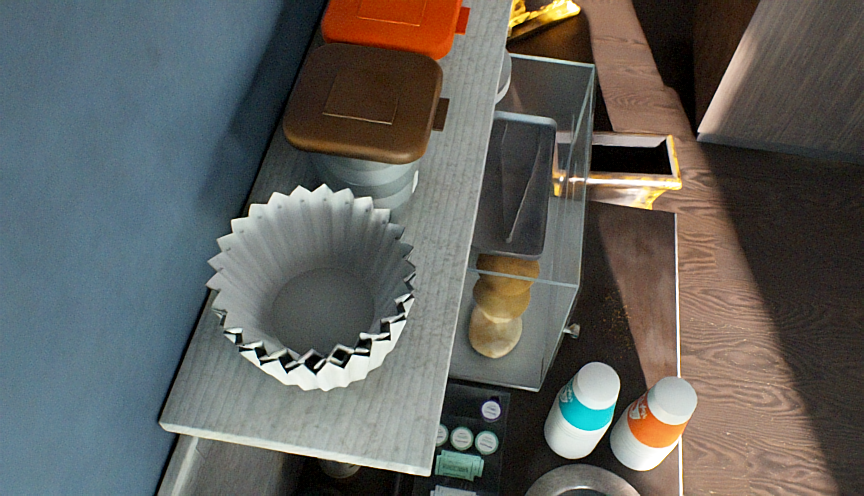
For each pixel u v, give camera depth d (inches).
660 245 55.23
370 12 27.23
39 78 15.37
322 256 24.31
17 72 14.66
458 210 28.77
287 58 31.54
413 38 26.57
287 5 30.46
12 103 14.66
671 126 110.48
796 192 103.96
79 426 19.13
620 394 48.35
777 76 94.08
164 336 23.48
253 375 24.59
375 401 24.21
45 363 17.17
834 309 93.26
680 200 102.49
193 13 21.99
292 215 23.01
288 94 32.46
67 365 18.12
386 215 22.51
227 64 25.15
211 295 26.28
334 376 21.92
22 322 16.07
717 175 105.29
